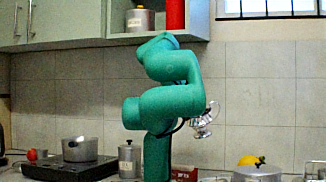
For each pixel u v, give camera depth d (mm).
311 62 1491
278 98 1549
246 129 1605
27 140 2080
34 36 1658
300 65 1509
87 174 1395
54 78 1989
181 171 1434
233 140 1628
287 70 1531
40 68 2027
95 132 1896
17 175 1497
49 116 2009
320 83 1478
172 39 1218
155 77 1041
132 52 1805
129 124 1150
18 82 2095
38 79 2034
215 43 1649
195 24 1478
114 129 1853
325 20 1470
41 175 1415
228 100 1633
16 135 2114
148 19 1558
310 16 1489
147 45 1286
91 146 1549
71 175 1351
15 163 1733
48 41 1626
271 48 1555
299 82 1513
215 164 1662
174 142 1734
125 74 1822
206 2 1616
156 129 1011
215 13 1662
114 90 1847
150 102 965
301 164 1515
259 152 1585
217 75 1649
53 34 1615
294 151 1526
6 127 2097
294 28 1523
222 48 1637
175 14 1498
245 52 1599
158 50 1069
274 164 1560
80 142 1522
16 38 1704
